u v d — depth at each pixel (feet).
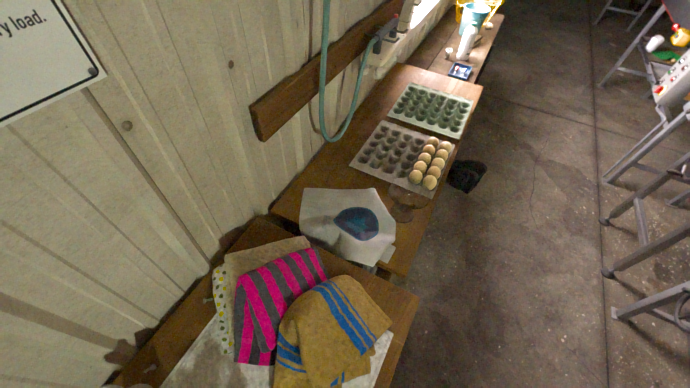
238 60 1.881
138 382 1.898
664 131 6.097
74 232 1.388
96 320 1.692
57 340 1.459
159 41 1.385
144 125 1.490
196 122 1.761
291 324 1.874
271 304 1.986
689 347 5.009
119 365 1.914
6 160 1.072
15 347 1.354
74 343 1.552
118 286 1.736
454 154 3.559
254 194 2.601
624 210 6.161
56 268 1.368
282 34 2.157
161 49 1.411
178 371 1.932
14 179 1.114
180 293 2.267
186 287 2.324
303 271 2.187
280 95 2.202
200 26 1.509
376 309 2.227
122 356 1.905
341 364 1.922
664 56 8.289
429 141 3.429
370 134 3.721
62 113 1.146
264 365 1.967
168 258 2.017
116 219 1.555
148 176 1.620
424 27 5.798
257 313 1.923
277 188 3.040
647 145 6.433
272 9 1.972
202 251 2.321
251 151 2.387
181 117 1.667
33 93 1.012
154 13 1.314
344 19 2.904
